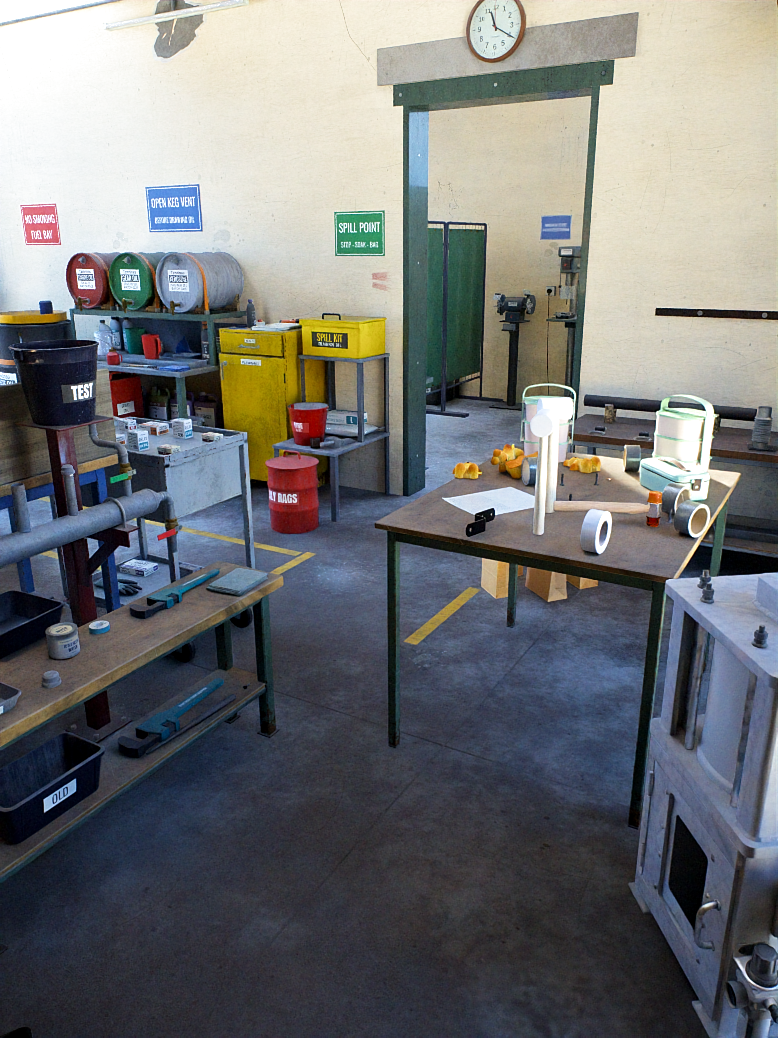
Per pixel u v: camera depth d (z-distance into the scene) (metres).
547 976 1.824
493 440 6.797
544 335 8.075
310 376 5.203
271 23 4.862
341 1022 1.720
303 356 4.964
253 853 2.199
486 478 2.846
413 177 4.730
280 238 5.249
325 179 4.968
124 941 1.923
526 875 2.116
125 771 2.219
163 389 5.794
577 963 1.857
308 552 4.346
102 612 3.653
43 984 1.813
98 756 2.094
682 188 3.993
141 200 5.747
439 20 4.360
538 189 7.713
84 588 2.606
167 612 2.337
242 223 5.366
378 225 4.871
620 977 1.821
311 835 2.265
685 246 4.058
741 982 1.580
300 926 1.962
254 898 2.048
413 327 5.007
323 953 1.887
